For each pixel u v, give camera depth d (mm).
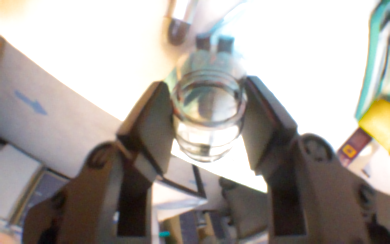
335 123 183
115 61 61
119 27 51
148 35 58
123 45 57
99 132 989
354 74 115
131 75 69
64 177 1147
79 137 951
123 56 61
